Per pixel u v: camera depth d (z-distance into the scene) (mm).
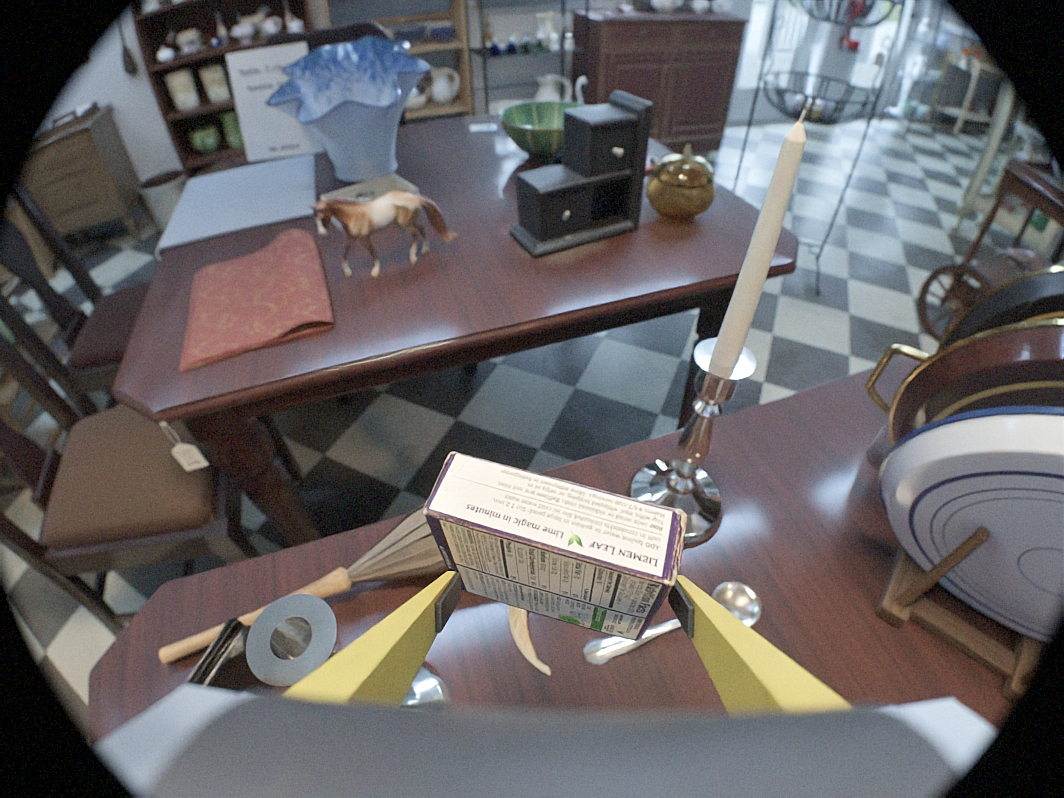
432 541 443
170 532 850
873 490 539
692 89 2981
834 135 3752
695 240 933
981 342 328
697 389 403
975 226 2698
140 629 430
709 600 154
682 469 477
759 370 1788
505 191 1091
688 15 2673
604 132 808
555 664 421
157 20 2088
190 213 1048
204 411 655
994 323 437
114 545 822
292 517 995
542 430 1596
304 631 261
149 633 428
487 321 760
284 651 250
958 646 406
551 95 2888
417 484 1454
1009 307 418
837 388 654
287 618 245
